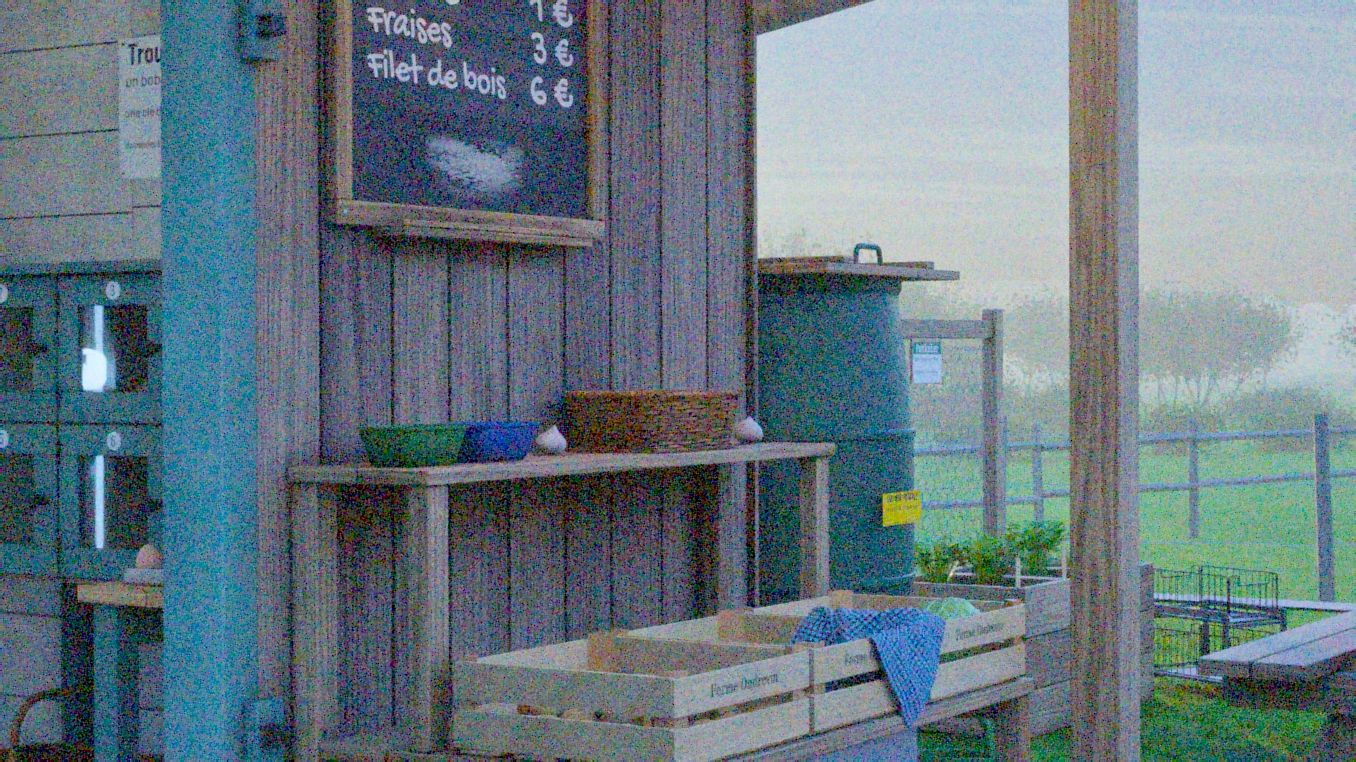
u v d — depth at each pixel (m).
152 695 5.096
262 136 3.319
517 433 3.508
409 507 3.252
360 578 3.497
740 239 4.409
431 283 3.637
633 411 3.774
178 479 3.286
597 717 3.296
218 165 3.243
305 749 3.352
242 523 3.276
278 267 3.347
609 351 4.055
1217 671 5.411
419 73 3.595
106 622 3.748
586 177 3.968
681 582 4.237
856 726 3.465
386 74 3.529
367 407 3.510
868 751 4.703
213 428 3.251
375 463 3.336
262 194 3.319
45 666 5.264
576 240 3.847
